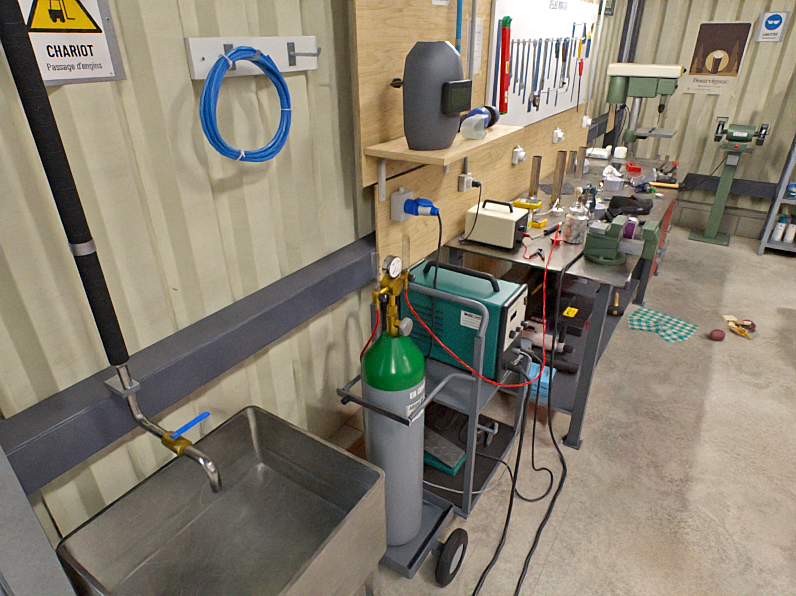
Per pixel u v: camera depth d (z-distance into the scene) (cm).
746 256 446.3
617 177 315.9
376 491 122.2
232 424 143.9
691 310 360.5
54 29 95.5
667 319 348.8
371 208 198.9
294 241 168.6
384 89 166.1
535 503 213.7
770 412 264.2
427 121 153.5
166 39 114.2
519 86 257.0
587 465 232.3
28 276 102.6
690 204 501.5
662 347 318.6
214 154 137.0
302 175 161.8
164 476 127.9
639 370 297.1
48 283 106.1
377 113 166.1
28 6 91.3
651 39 477.3
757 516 207.8
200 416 111.0
